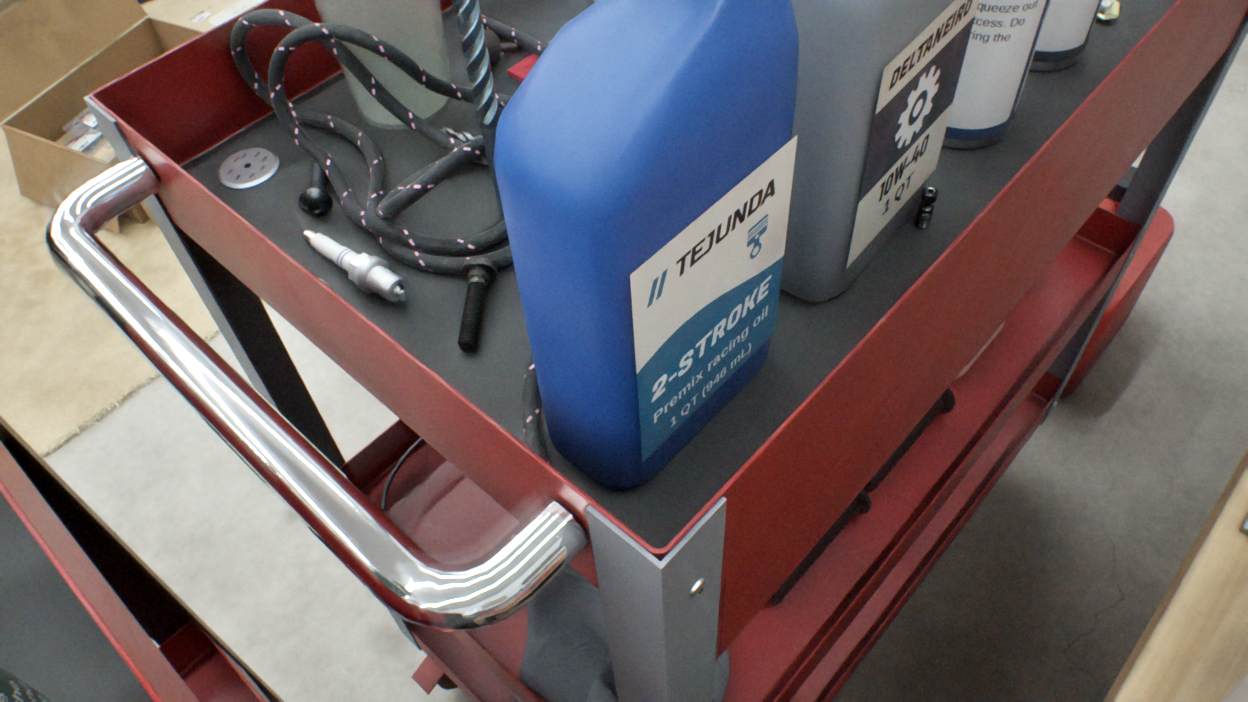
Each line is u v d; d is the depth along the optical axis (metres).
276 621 1.264
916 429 0.877
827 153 0.402
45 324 1.630
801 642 0.784
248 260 0.483
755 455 0.346
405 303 0.494
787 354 0.460
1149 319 1.514
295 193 0.555
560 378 0.368
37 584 0.401
